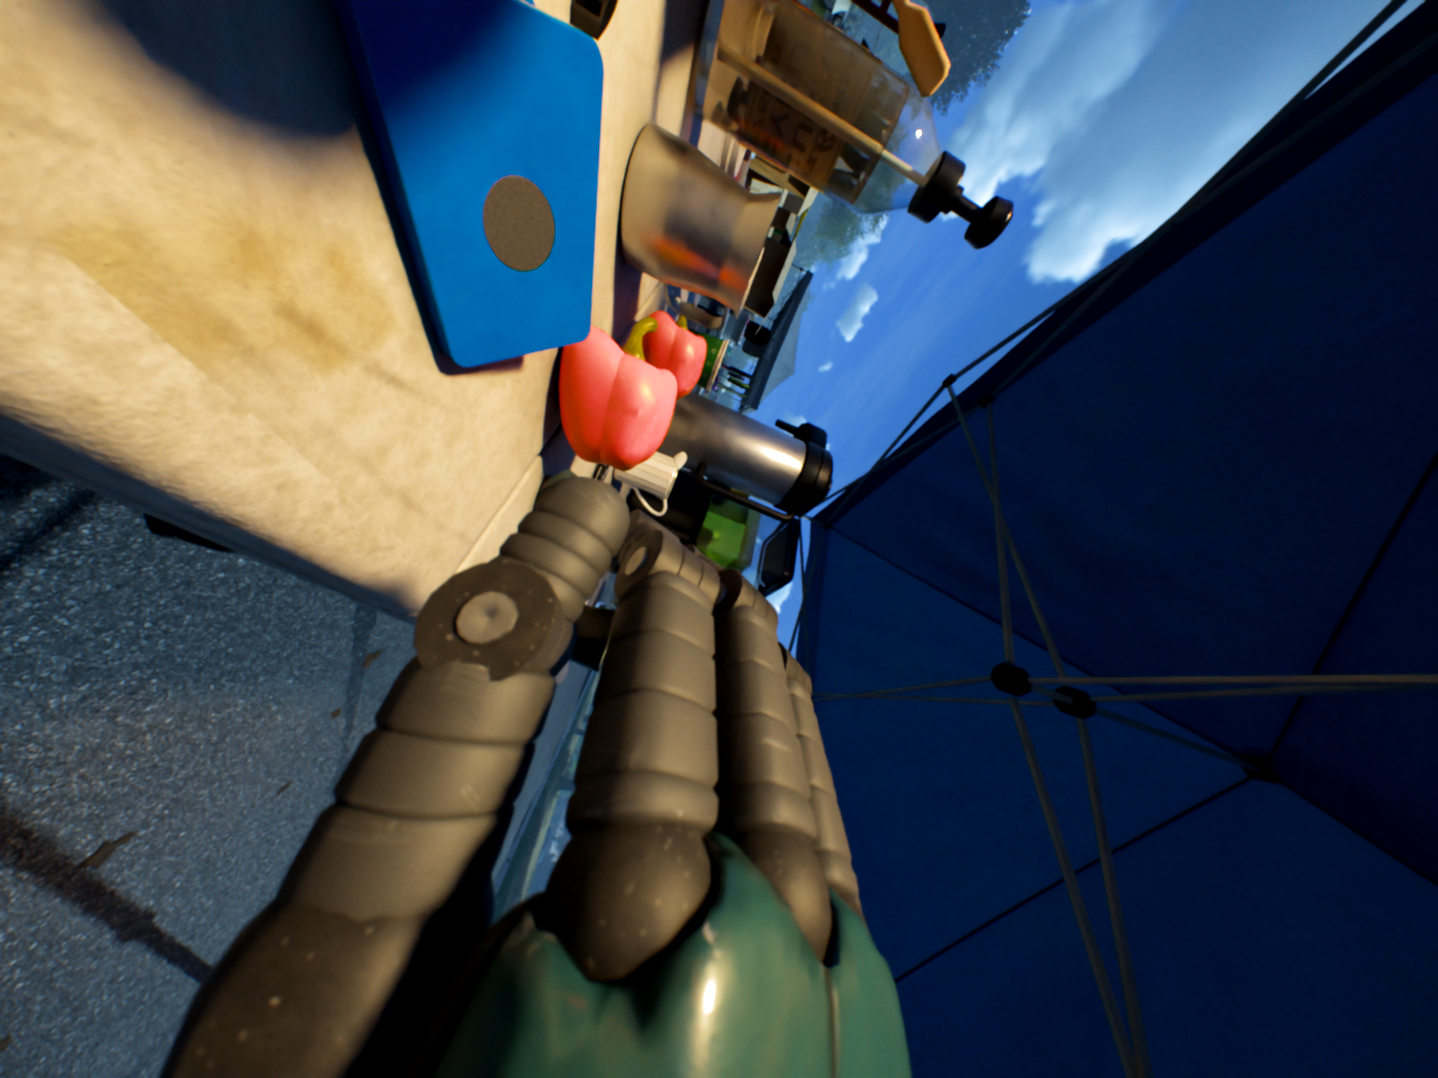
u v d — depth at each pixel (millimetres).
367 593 139
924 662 1973
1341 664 1013
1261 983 872
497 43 80
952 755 1667
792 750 55
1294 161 1033
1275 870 1003
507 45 81
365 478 111
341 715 1230
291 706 1011
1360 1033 766
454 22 73
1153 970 997
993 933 1339
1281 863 1007
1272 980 866
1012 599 1771
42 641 528
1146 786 1315
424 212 89
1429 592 879
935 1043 1236
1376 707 933
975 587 1945
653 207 209
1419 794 850
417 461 129
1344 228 964
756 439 645
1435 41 829
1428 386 884
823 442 770
